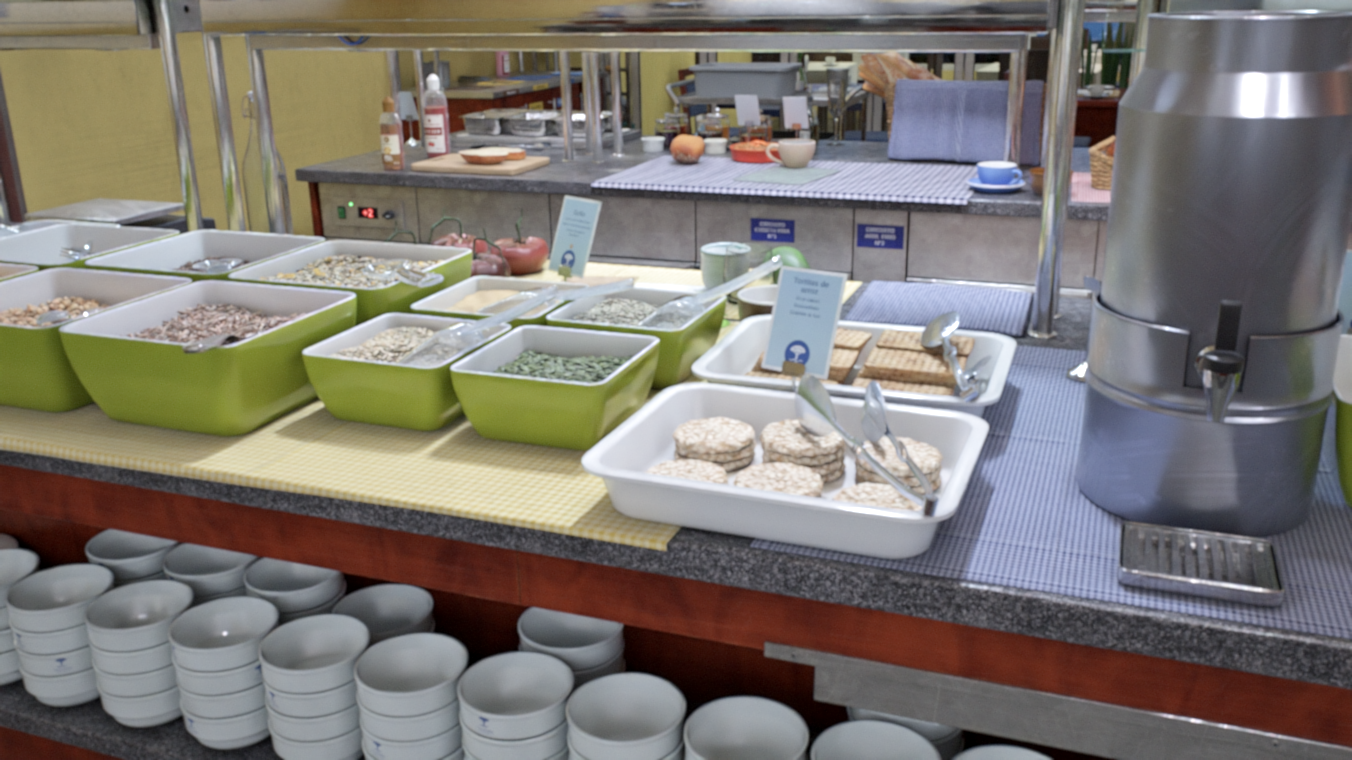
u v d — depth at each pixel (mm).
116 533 1761
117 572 1665
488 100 5916
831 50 1754
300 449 1363
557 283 1731
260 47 2111
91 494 1441
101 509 1443
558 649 1416
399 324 1580
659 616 1194
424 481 1268
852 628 1118
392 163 3627
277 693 1400
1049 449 1323
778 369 1360
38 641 1541
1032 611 1016
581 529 1146
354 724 1433
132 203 2444
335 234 3779
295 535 1340
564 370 1397
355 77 5805
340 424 1439
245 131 5124
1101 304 1164
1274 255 1024
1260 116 991
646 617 1200
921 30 1637
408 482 1266
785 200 3168
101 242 2046
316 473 1293
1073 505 1183
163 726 1551
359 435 1402
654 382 1528
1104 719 1050
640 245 3407
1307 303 1044
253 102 2246
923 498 1032
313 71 5507
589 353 1488
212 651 1430
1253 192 1010
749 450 1271
